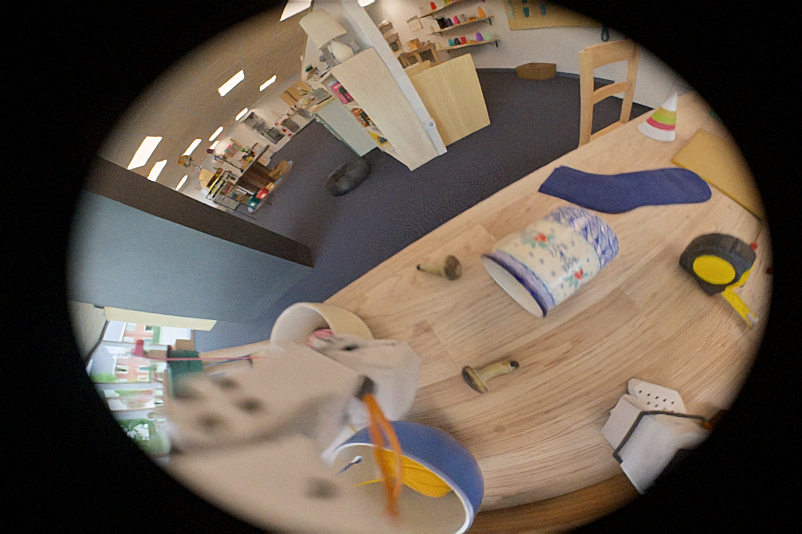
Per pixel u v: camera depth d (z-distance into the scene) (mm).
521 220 226
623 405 87
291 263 1397
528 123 1190
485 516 91
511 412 155
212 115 2139
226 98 1960
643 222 155
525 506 88
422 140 1269
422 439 119
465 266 238
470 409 172
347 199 1753
